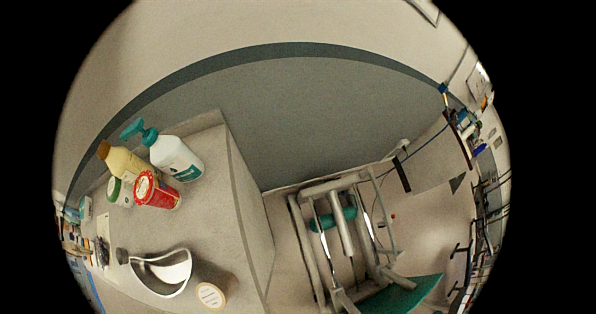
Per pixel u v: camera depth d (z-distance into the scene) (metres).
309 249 0.973
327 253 0.760
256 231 0.449
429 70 0.229
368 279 0.897
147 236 0.246
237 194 0.334
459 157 0.467
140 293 0.173
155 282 0.195
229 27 0.144
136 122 0.127
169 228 0.259
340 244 1.060
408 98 0.410
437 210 1.106
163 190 0.218
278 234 1.097
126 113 0.184
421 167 0.932
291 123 0.467
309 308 0.859
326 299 0.858
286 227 1.117
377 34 0.168
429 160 0.817
